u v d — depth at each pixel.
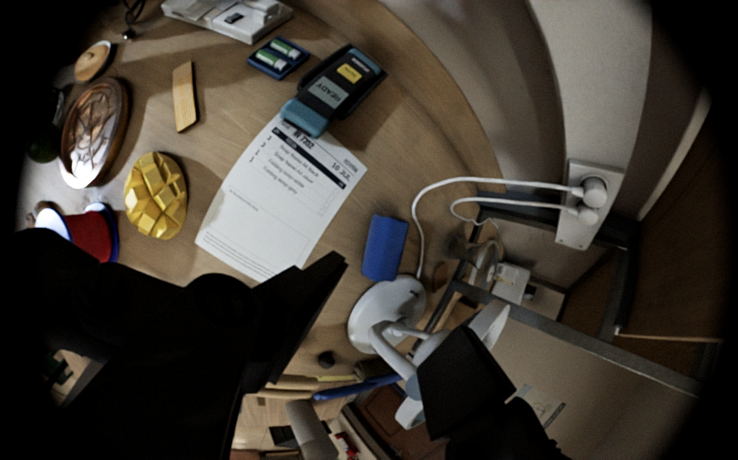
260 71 0.118
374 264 0.237
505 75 0.135
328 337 0.277
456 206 0.396
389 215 0.290
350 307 0.289
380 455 0.953
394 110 0.245
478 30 0.088
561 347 0.602
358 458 0.950
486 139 0.267
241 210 0.165
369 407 1.588
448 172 0.353
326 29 0.130
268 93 0.138
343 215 0.246
